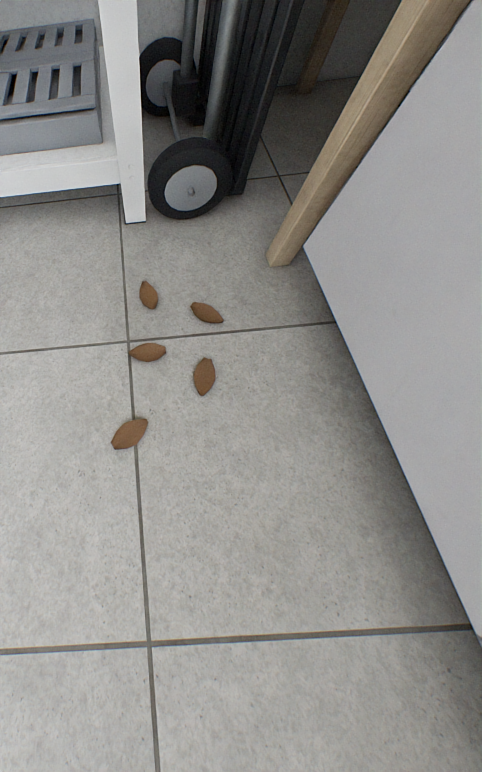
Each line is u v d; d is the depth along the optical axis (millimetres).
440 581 262
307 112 598
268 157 544
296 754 224
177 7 526
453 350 185
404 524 282
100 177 413
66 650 260
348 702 234
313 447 319
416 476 220
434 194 187
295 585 268
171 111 518
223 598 268
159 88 575
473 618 188
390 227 222
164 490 311
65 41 444
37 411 360
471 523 184
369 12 551
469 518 185
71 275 453
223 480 311
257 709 236
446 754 218
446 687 233
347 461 310
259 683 242
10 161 404
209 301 413
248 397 348
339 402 338
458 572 195
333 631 253
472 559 186
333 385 347
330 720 230
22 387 376
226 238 463
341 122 261
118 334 400
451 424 191
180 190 427
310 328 382
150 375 370
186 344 386
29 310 430
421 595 259
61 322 416
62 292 440
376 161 229
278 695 238
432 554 271
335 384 347
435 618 252
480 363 171
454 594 257
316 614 258
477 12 156
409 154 201
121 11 259
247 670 246
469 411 179
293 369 359
